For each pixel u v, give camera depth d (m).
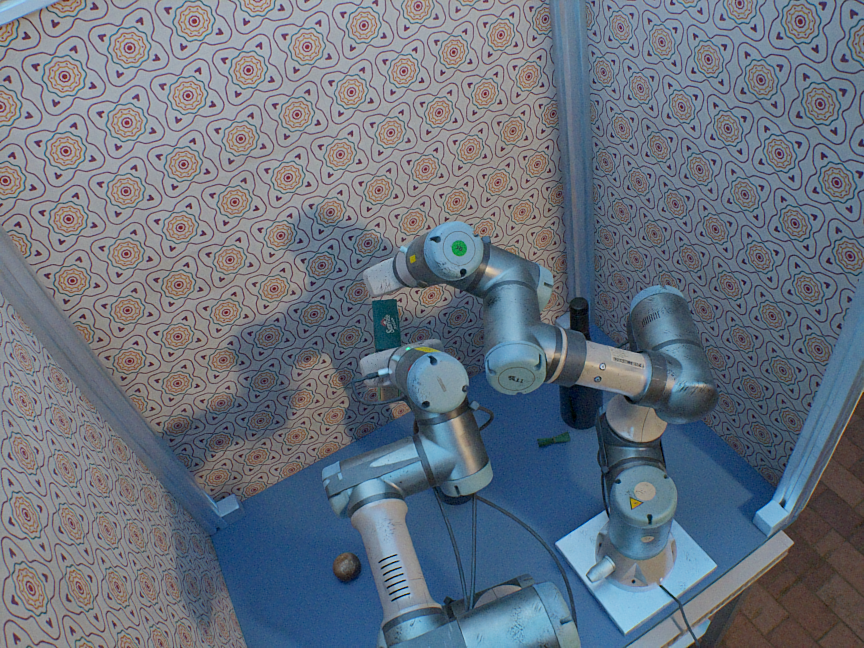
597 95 0.978
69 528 0.604
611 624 0.914
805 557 1.732
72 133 0.697
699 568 0.931
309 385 1.115
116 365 0.902
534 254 1.202
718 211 0.855
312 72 0.803
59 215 0.743
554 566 0.999
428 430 0.682
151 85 0.713
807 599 1.646
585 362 0.665
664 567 0.903
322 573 1.064
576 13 0.899
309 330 1.045
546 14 0.915
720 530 0.983
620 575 0.914
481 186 1.047
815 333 0.785
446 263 0.676
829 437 0.791
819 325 0.772
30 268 0.751
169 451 1.025
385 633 0.576
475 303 1.200
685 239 0.951
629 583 0.918
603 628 0.912
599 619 0.923
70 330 0.805
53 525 0.573
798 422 0.891
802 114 0.652
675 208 0.939
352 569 1.033
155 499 0.944
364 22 0.796
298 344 1.051
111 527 0.715
